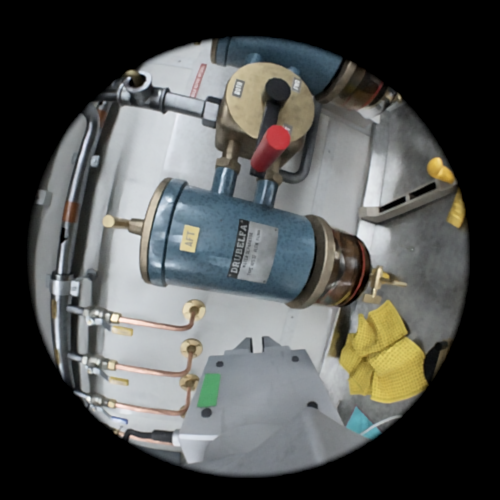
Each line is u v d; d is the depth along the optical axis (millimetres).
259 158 182
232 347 535
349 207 566
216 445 77
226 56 265
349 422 468
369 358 424
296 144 252
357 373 482
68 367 336
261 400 108
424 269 388
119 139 425
